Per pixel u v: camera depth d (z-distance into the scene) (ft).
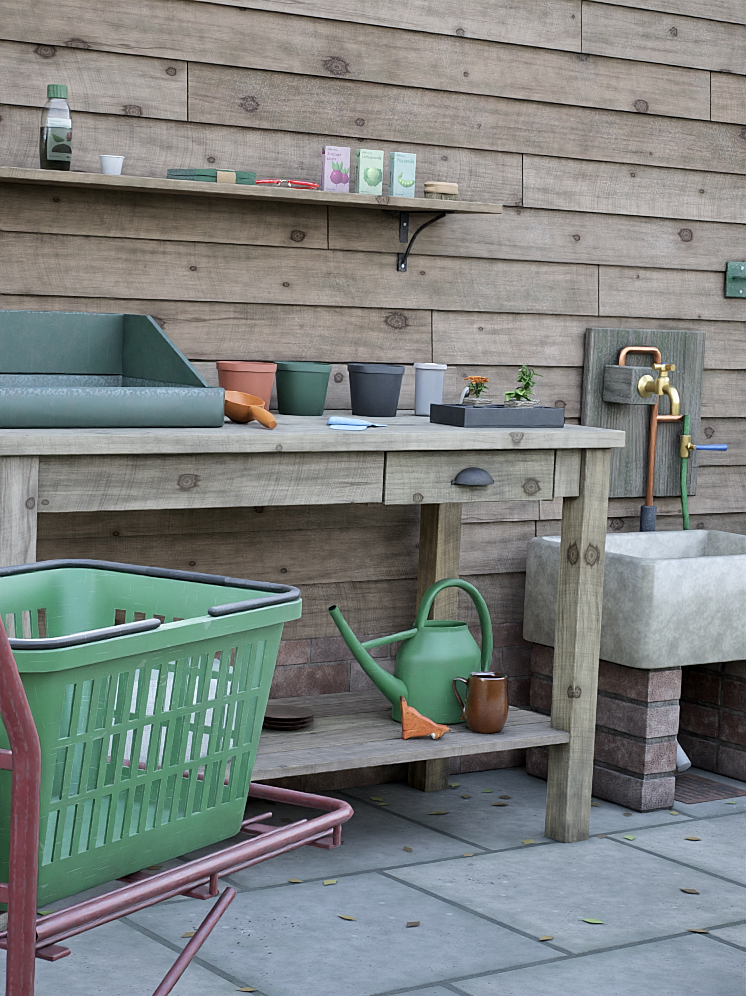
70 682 5.671
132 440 12.159
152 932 12.219
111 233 14.225
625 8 16.752
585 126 16.622
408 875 13.641
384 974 11.662
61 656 5.544
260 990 11.305
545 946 12.295
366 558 15.799
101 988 11.223
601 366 16.846
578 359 16.814
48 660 5.515
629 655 15.417
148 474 12.378
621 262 16.974
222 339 14.843
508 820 15.169
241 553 15.143
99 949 11.868
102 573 7.018
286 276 15.111
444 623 14.941
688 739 17.166
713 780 16.712
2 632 5.092
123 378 13.947
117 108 14.153
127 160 14.245
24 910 5.274
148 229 14.393
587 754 14.632
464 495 13.794
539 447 13.987
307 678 15.559
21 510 11.861
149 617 6.914
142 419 12.634
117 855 6.046
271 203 14.979
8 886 5.292
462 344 16.115
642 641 15.348
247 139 14.807
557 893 13.387
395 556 15.959
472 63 15.892
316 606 15.583
